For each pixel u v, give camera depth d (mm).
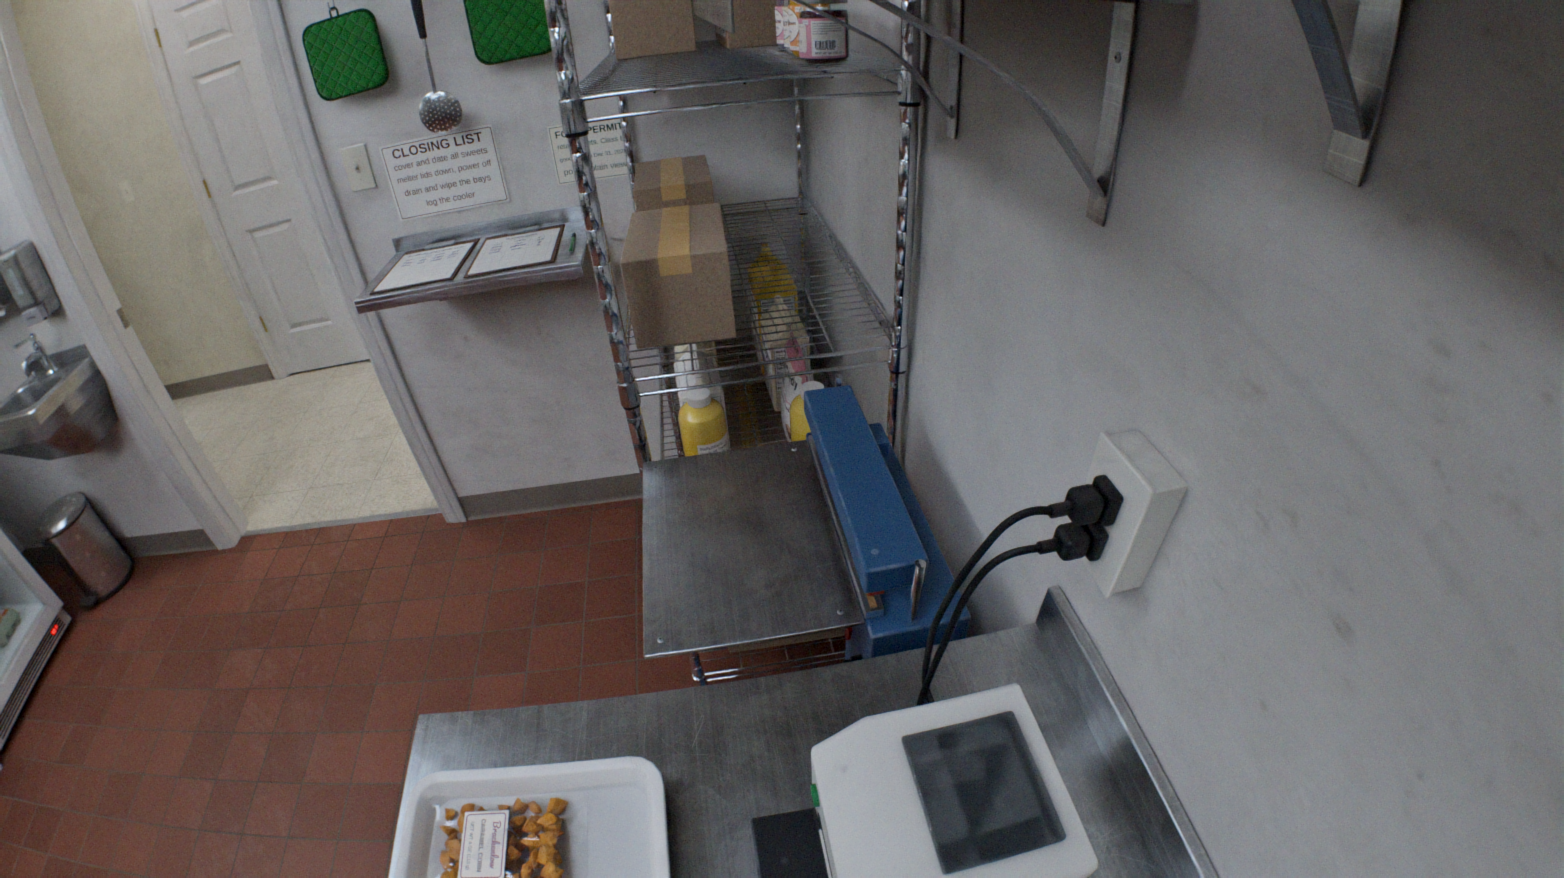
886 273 1060
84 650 1557
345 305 2863
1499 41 146
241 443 2532
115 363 1497
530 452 1980
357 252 1511
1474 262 185
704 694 596
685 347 1399
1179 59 338
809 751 544
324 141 1330
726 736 560
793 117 1516
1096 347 498
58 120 1941
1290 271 292
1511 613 176
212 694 1488
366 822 1243
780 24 957
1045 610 610
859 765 417
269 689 1522
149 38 1897
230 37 2029
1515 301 168
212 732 1388
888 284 1058
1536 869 138
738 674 1446
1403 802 222
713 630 704
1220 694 377
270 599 1796
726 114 1487
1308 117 256
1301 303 288
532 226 1563
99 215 2265
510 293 1664
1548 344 156
